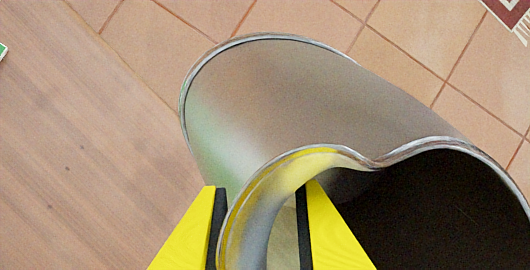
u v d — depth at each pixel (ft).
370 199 0.796
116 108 1.555
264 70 0.612
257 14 5.003
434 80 5.245
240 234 0.428
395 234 0.739
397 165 0.790
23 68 1.521
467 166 0.656
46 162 1.516
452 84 5.272
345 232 0.435
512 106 5.361
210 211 0.475
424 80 5.228
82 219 1.523
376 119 0.513
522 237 0.587
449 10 5.311
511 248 0.606
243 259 0.432
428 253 0.696
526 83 5.399
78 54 1.547
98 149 1.541
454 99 5.266
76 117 1.536
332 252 0.413
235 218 0.424
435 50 5.264
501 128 5.329
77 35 1.550
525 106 5.383
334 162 0.423
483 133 5.295
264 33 0.727
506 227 0.613
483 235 0.649
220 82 0.637
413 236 0.724
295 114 0.528
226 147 0.558
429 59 5.249
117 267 1.531
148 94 1.573
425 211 0.732
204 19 4.921
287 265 0.660
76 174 1.527
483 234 0.649
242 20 4.983
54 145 1.522
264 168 0.415
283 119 0.528
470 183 0.665
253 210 0.427
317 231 0.438
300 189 0.504
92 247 1.523
